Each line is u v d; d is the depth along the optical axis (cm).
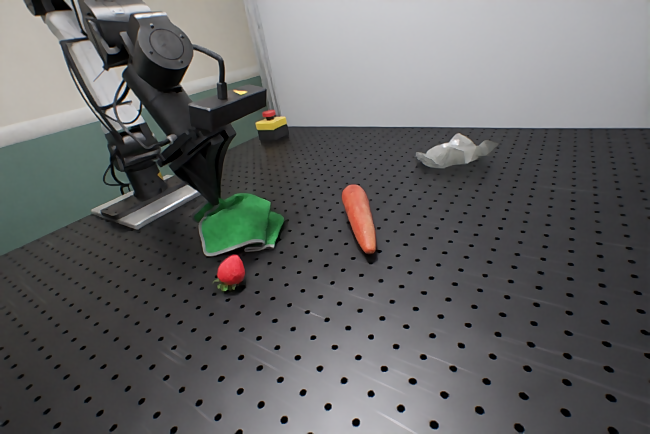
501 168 57.3
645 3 54.7
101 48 39.6
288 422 25.0
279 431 24.5
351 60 87.8
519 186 50.8
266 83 103.8
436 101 81.0
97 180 109.9
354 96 92.6
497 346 27.7
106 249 54.8
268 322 34.5
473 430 22.5
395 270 38.4
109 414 28.0
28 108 92.8
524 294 32.1
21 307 44.1
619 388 23.3
